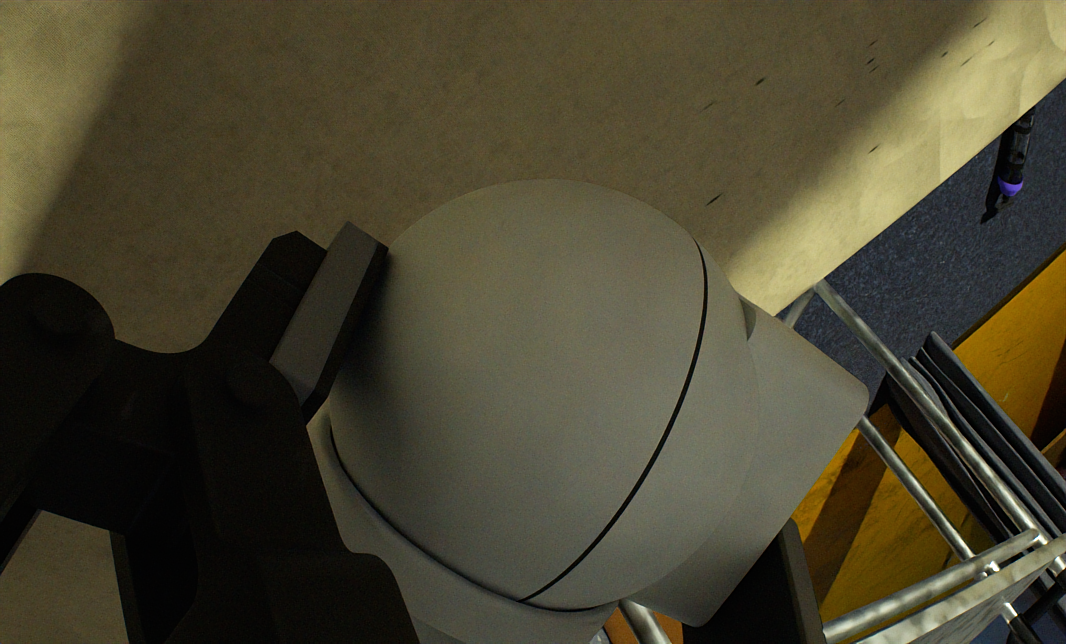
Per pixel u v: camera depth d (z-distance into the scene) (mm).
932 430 2300
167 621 76
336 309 98
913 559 4284
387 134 249
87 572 318
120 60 198
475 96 253
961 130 368
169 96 211
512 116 263
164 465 74
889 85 325
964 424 2299
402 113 246
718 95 292
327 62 225
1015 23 333
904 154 360
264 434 76
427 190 269
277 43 215
